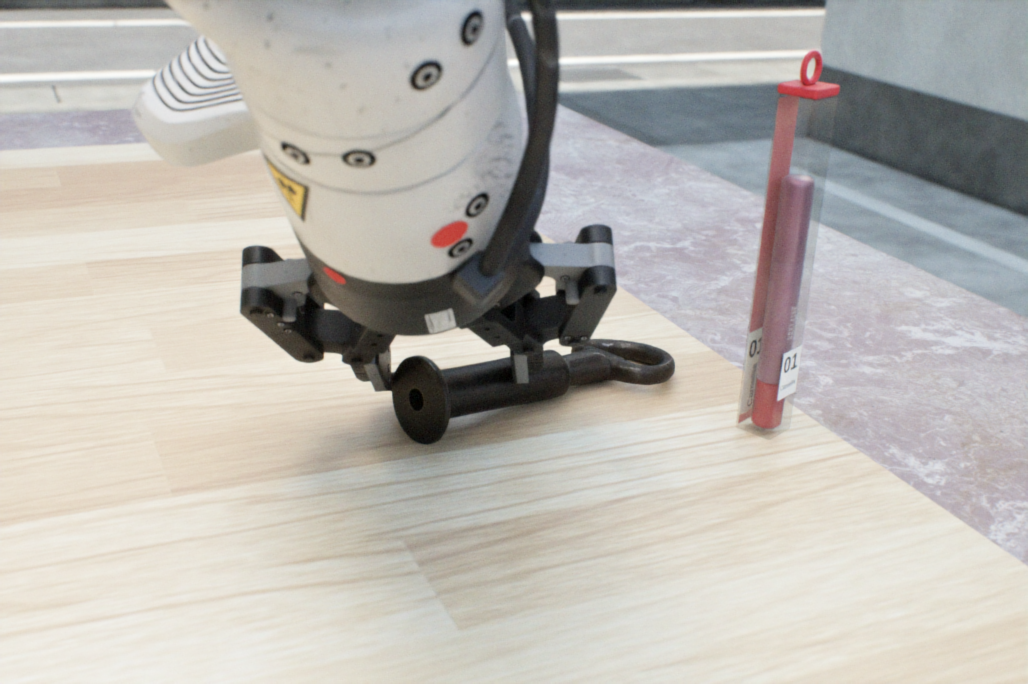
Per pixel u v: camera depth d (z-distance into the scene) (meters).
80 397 0.526
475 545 0.428
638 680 0.361
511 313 0.451
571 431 0.515
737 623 0.391
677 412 0.537
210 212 0.793
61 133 0.987
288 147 0.291
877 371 0.594
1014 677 0.370
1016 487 0.488
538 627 0.384
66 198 0.809
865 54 4.823
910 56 4.592
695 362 0.591
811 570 0.422
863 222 4.007
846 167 4.728
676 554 0.428
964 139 4.381
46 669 0.354
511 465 0.484
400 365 0.499
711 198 0.884
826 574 0.420
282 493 0.456
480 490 0.464
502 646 0.374
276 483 0.463
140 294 0.646
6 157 0.903
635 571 0.416
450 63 0.267
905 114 4.647
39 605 0.384
